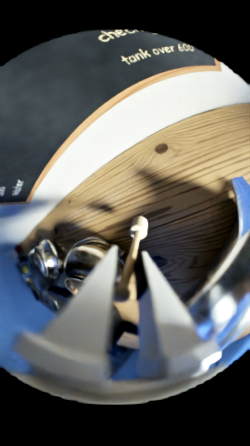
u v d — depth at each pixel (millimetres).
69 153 160
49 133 99
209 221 137
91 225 265
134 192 201
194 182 145
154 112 118
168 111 116
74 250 178
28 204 258
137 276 68
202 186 138
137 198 199
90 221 265
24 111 54
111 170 221
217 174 121
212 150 118
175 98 88
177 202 163
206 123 109
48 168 161
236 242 70
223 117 84
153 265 67
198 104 91
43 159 136
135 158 191
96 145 166
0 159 87
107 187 230
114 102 86
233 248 71
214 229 133
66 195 313
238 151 88
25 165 126
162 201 176
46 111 69
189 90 67
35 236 491
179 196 161
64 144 128
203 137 120
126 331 248
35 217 373
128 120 129
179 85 62
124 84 63
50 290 243
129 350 1170
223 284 61
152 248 193
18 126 66
